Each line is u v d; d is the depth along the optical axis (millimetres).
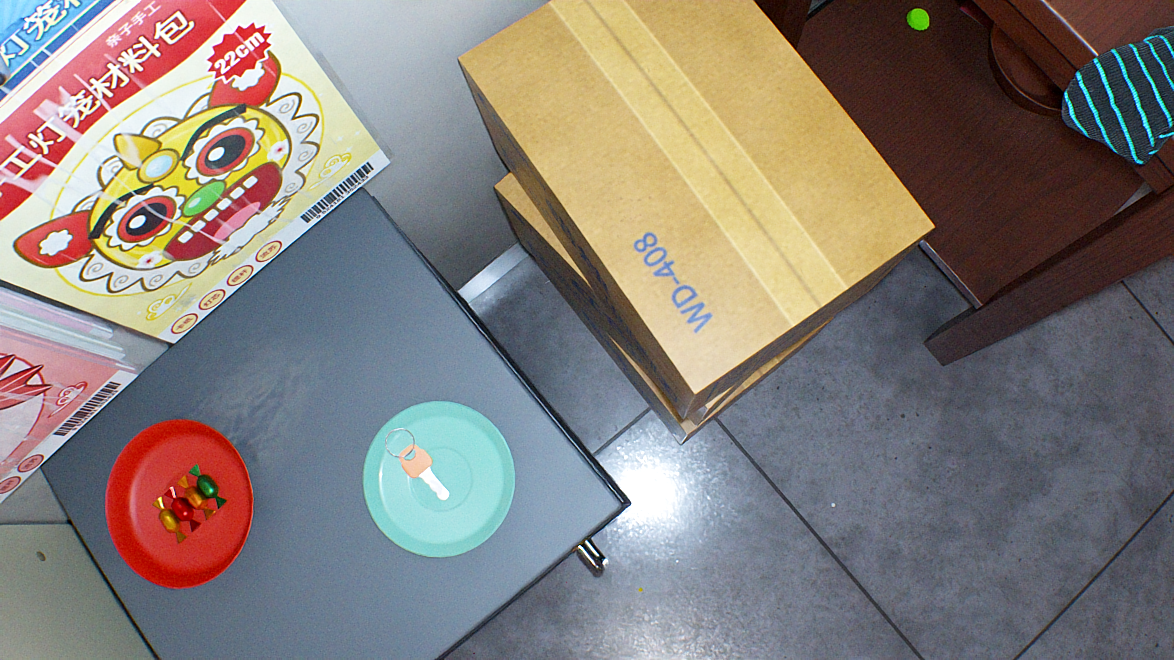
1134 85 519
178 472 728
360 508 722
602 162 665
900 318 1234
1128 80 521
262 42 442
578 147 668
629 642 1166
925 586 1160
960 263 1022
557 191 662
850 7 1094
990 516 1173
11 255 423
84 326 594
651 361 761
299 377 747
